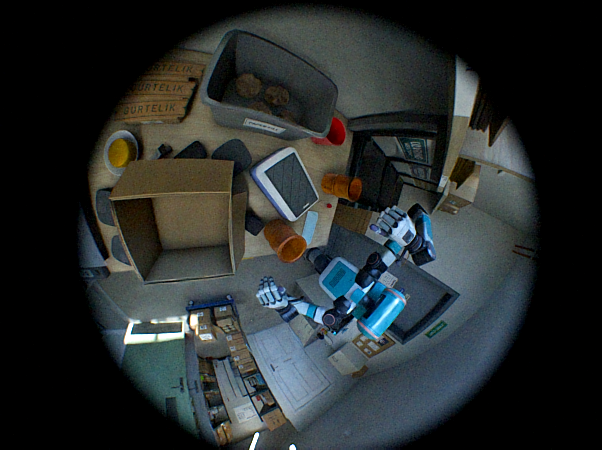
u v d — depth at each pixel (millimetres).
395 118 246
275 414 716
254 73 131
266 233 418
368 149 615
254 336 2176
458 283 636
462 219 623
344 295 567
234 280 1415
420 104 153
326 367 1770
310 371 1659
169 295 835
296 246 419
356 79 168
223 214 318
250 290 1655
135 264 95
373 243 1537
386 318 356
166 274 164
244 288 1570
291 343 2267
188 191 139
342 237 2182
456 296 623
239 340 1763
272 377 1379
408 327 1138
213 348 1659
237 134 236
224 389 1215
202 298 1178
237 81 126
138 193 75
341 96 266
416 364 675
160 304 751
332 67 143
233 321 1204
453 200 304
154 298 684
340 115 368
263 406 1051
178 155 154
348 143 465
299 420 642
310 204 393
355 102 279
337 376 1561
